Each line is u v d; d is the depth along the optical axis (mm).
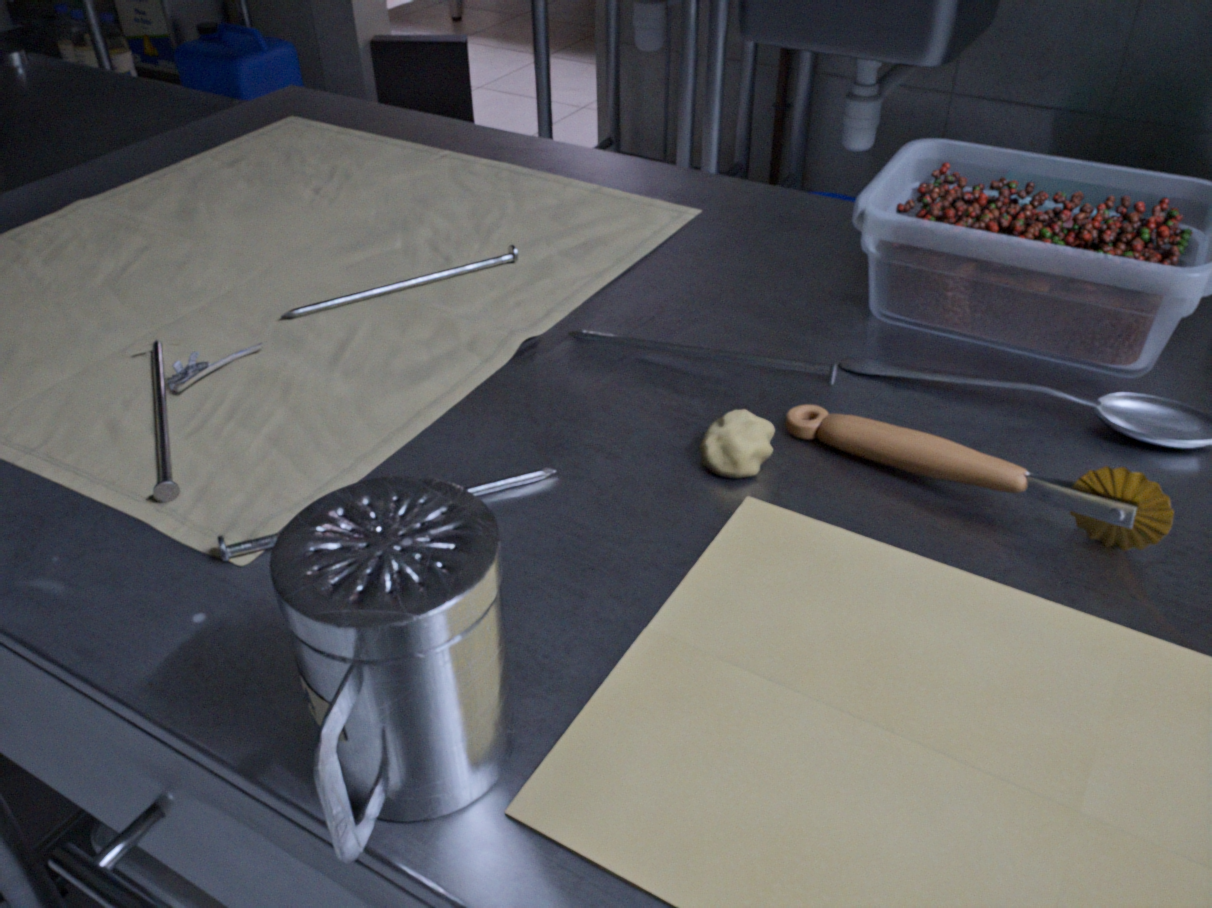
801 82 2429
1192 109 2120
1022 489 477
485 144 885
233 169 844
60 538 483
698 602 440
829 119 2524
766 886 337
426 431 548
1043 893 334
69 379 591
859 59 2094
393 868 348
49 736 520
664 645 420
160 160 863
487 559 322
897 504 494
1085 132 2245
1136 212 611
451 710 333
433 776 347
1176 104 2130
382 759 339
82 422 557
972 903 331
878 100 2132
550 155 863
